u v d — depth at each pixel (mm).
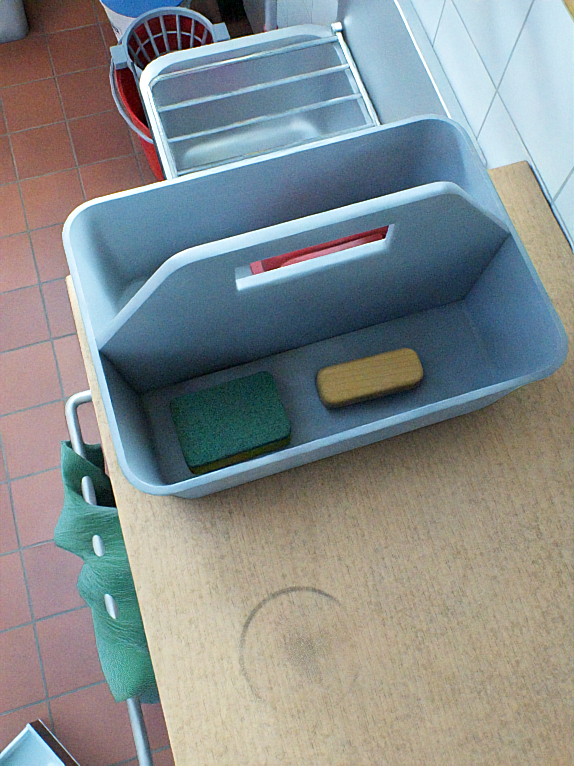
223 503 630
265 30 1436
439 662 589
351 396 626
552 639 597
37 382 1615
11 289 1692
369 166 663
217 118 1280
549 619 602
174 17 1655
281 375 669
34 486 1535
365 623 598
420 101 945
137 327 534
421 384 668
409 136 644
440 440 653
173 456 640
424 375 671
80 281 570
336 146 625
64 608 1452
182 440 612
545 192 751
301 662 587
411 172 689
